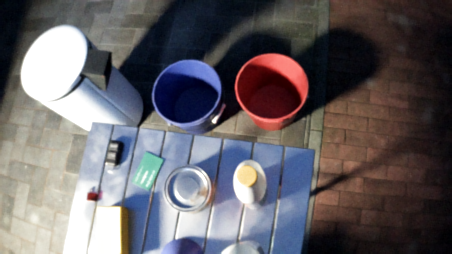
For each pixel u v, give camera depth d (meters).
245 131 1.612
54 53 1.180
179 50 1.789
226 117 1.646
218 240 0.797
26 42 2.018
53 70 1.158
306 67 1.653
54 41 1.199
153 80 1.764
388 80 1.566
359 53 1.629
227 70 1.714
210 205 0.824
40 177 1.721
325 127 1.557
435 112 1.482
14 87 1.928
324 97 1.595
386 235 1.375
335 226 1.429
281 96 1.622
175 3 1.884
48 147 1.762
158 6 1.898
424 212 1.366
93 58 1.165
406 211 1.387
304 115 1.587
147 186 0.858
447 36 1.573
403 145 1.470
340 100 1.580
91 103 1.303
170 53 1.793
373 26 1.658
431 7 1.636
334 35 1.677
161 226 0.827
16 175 1.752
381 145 1.490
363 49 1.632
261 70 1.519
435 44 1.573
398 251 1.346
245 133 1.609
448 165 1.399
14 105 1.888
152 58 1.802
